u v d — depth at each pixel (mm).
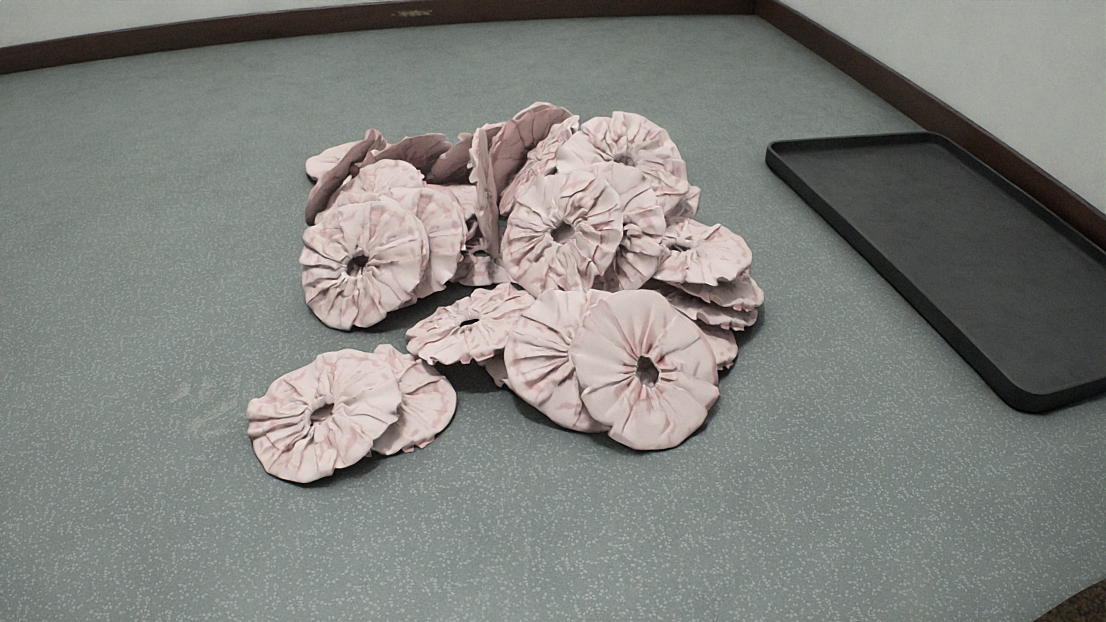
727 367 781
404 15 1725
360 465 679
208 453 683
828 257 972
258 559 593
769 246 990
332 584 578
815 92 1458
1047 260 972
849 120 1350
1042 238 1020
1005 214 1073
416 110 1333
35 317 839
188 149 1209
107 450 678
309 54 1590
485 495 656
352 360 738
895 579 584
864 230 1018
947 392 766
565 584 585
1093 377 740
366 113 1322
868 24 1472
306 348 808
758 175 1155
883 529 626
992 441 708
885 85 1429
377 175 937
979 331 841
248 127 1277
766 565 599
